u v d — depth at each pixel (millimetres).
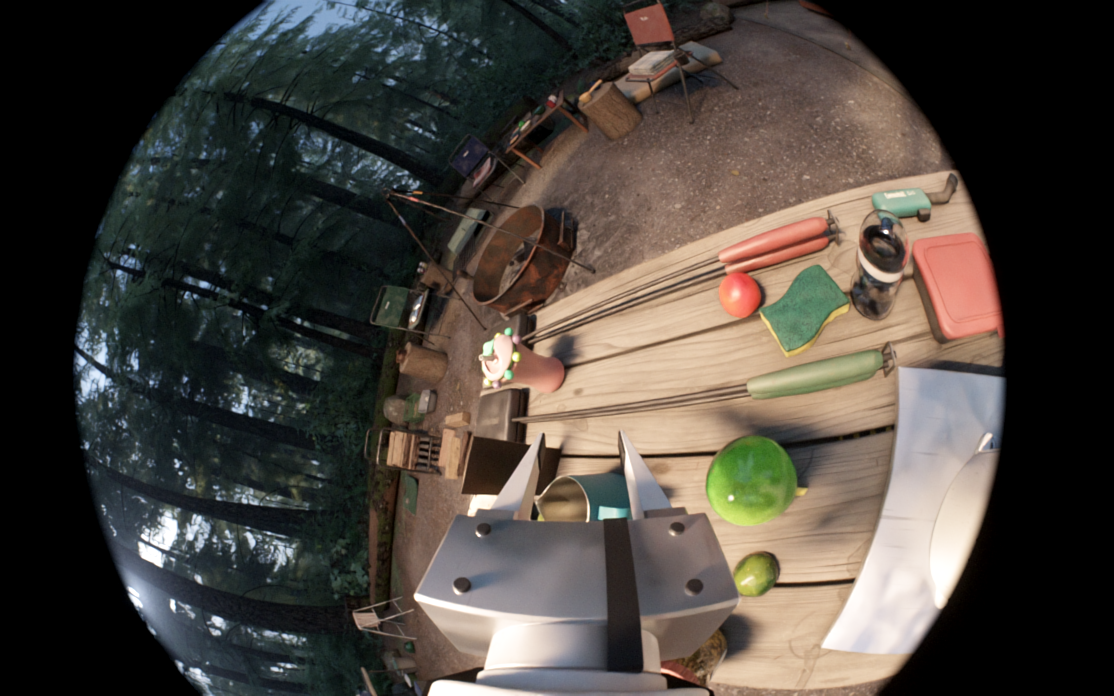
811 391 212
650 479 149
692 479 310
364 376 5982
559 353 563
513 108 3962
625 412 399
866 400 165
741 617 193
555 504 367
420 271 3394
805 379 196
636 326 440
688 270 338
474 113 8913
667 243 1286
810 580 153
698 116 1216
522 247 2375
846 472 167
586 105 1575
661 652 69
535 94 4278
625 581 73
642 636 58
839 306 189
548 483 474
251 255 4469
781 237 231
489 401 628
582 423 473
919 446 91
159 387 3411
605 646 53
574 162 2242
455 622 72
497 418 586
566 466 473
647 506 127
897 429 121
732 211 1010
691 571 72
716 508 212
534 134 2969
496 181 3936
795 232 216
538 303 1946
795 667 101
